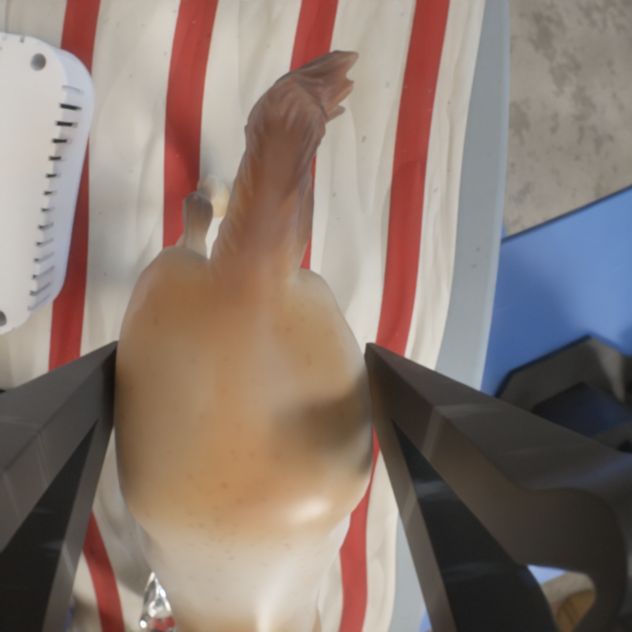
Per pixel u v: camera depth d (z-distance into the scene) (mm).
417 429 81
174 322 87
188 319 87
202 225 149
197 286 90
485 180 201
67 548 71
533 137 1051
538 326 404
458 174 199
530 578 66
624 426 334
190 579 90
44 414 69
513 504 53
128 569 230
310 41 191
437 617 66
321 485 82
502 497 55
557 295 400
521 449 61
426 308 207
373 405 101
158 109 194
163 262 97
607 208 389
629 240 394
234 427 81
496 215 204
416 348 210
